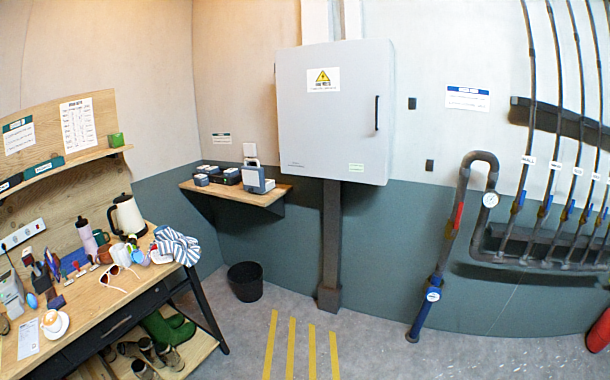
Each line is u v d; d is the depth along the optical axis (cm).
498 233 89.4
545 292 86.4
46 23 43.2
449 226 97.8
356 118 96.8
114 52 96.3
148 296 76.9
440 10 76.0
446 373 99.0
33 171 51.3
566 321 75.9
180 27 133.2
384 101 88.7
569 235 70.5
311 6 95.8
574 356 51.6
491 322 111.2
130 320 67.9
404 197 117.2
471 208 101.4
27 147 53.9
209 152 174.8
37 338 28.5
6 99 37.2
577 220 68.0
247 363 120.4
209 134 168.3
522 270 93.6
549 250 74.3
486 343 109.8
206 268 198.8
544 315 88.0
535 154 76.5
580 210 65.9
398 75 97.8
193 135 169.5
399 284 136.1
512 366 82.5
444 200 107.3
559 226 68.8
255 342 136.7
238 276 186.0
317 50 93.1
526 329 97.3
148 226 114.1
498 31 66.2
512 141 81.4
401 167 112.9
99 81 93.8
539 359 73.9
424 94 95.4
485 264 105.1
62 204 77.3
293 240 164.2
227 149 164.3
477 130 88.9
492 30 67.6
